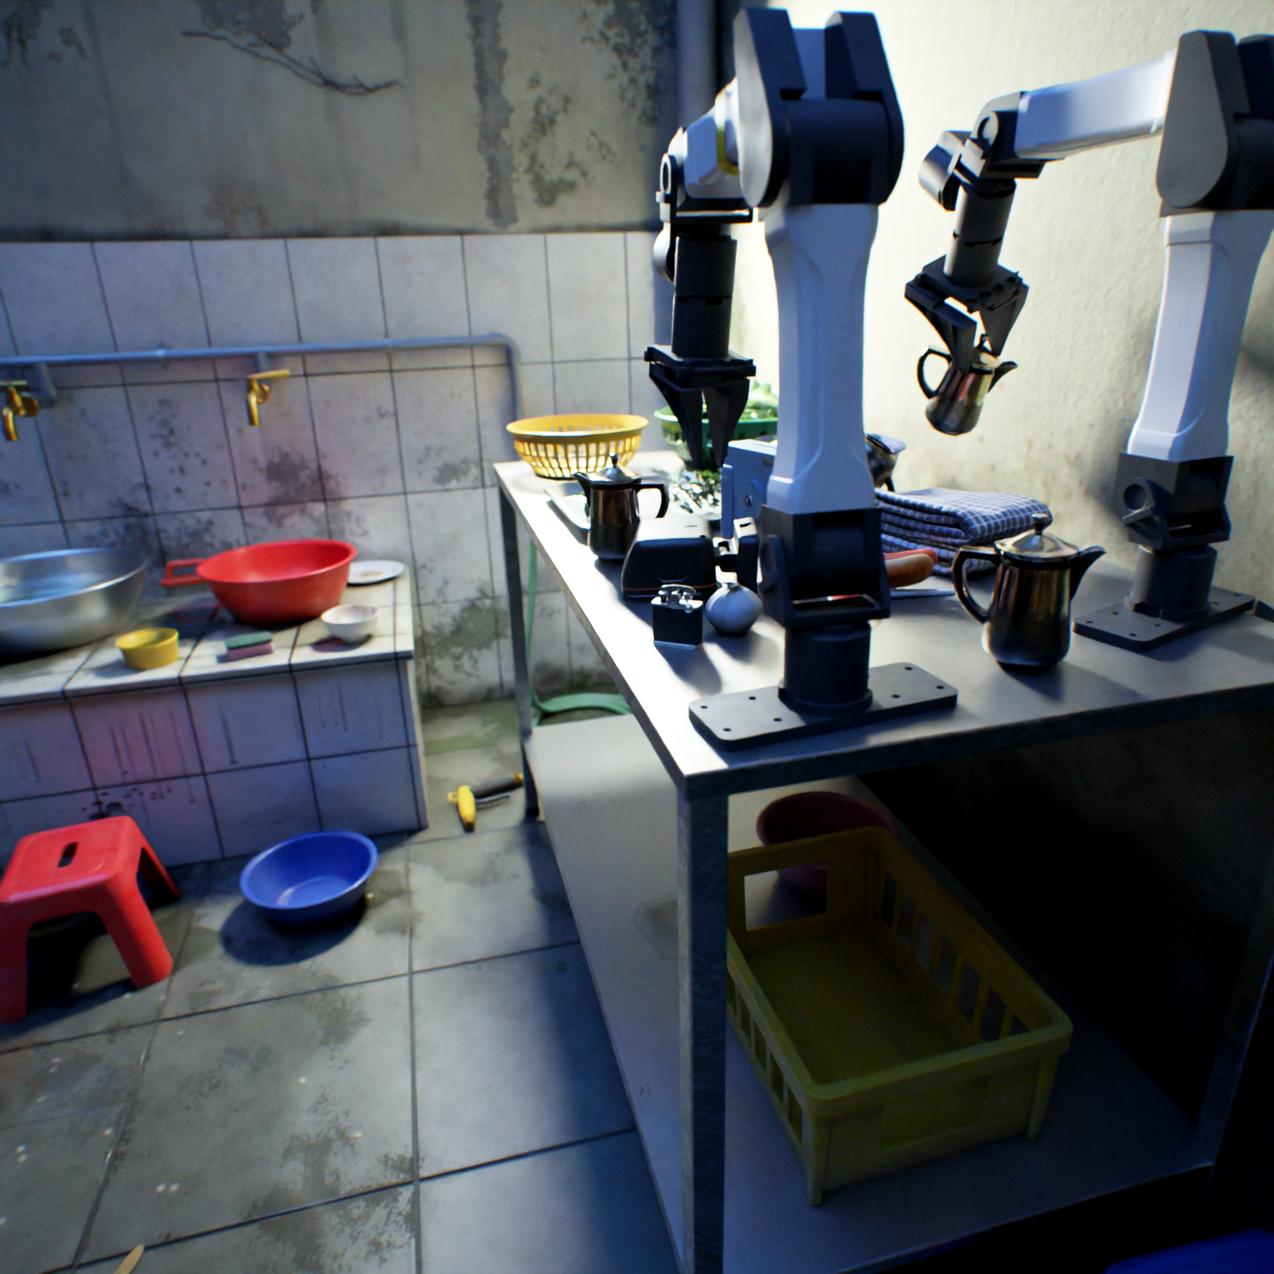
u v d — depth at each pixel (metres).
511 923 1.636
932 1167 0.937
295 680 1.754
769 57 0.555
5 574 1.998
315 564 2.138
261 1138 1.226
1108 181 0.974
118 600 1.852
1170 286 0.754
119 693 1.663
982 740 0.646
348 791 1.863
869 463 1.130
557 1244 1.077
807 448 0.605
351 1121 1.247
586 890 1.394
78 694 1.645
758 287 1.941
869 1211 0.895
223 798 1.801
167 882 1.699
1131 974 1.082
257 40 1.883
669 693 0.714
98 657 1.775
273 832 1.853
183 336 2.039
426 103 1.998
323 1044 1.379
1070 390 1.067
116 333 2.004
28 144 1.850
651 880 1.413
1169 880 1.007
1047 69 1.042
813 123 0.548
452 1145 1.207
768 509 0.654
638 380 2.334
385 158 2.016
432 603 2.405
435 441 2.260
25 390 2.001
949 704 0.673
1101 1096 1.013
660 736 0.647
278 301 2.062
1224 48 0.680
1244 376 0.844
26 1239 1.106
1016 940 1.258
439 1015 1.429
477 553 2.388
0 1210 1.142
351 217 2.040
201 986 1.503
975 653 0.772
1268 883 0.826
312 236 2.033
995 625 0.731
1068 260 1.045
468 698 2.526
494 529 2.377
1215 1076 0.914
